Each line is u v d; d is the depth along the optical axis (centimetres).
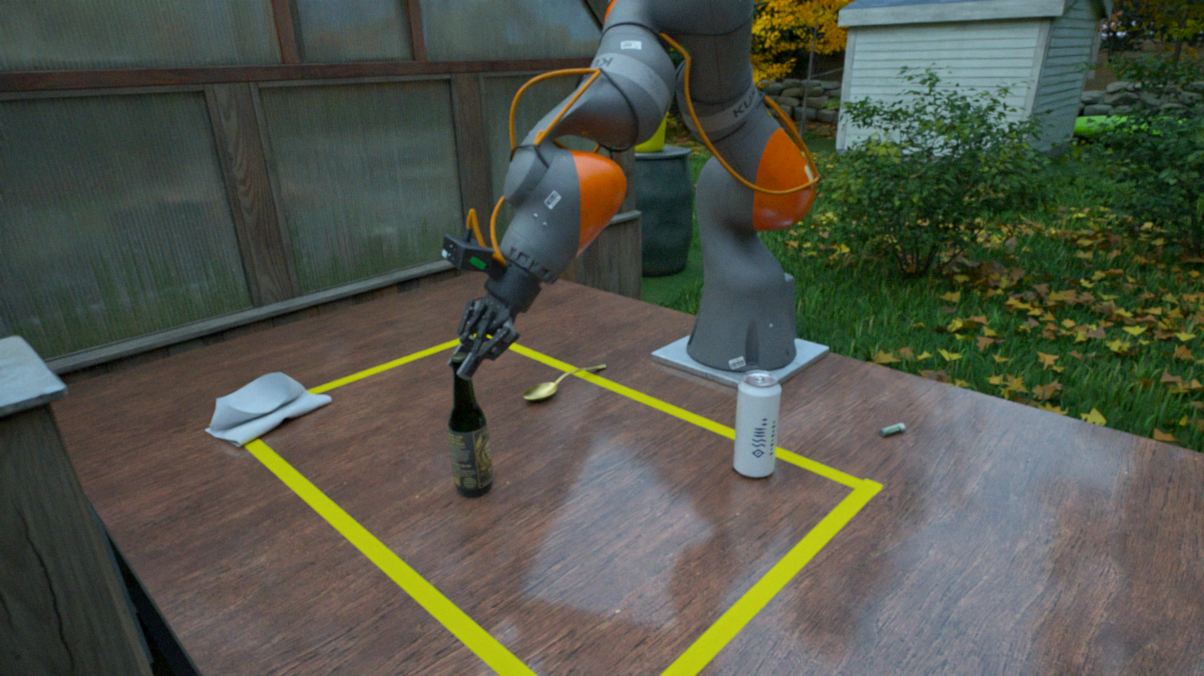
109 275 164.7
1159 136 479.6
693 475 112.8
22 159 147.8
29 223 151.3
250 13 172.8
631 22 104.8
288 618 85.8
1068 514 101.1
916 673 76.0
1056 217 599.1
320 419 133.7
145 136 163.0
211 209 177.4
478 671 77.7
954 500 104.8
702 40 108.5
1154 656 77.3
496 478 113.4
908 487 108.2
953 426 125.3
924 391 138.3
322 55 188.1
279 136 185.2
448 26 213.7
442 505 106.9
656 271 472.3
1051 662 76.9
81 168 155.6
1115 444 118.3
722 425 127.6
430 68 211.4
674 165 448.3
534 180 94.7
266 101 180.6
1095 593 86.4
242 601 88.8
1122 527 98.0
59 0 145.8
